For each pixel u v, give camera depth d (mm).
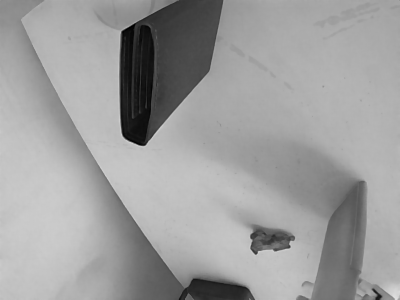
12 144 447
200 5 174
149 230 508
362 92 211
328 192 292
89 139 410
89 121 383
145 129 202
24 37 453
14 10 425
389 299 269
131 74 170
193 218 425
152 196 432
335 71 212
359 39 186
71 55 320
